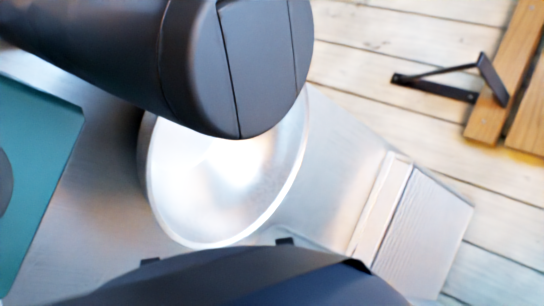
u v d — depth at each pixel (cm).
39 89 28.4
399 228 76.8
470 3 122.8
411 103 124.1
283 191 48.6
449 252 95.8
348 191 70.9
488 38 118.3
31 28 27.6
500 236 106.6
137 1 21.5
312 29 24.5
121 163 42.8
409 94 125.0
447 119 118.7
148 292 6.5
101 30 22.9
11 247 27.7
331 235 71.1
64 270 41.9
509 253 104.9
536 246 102.7
